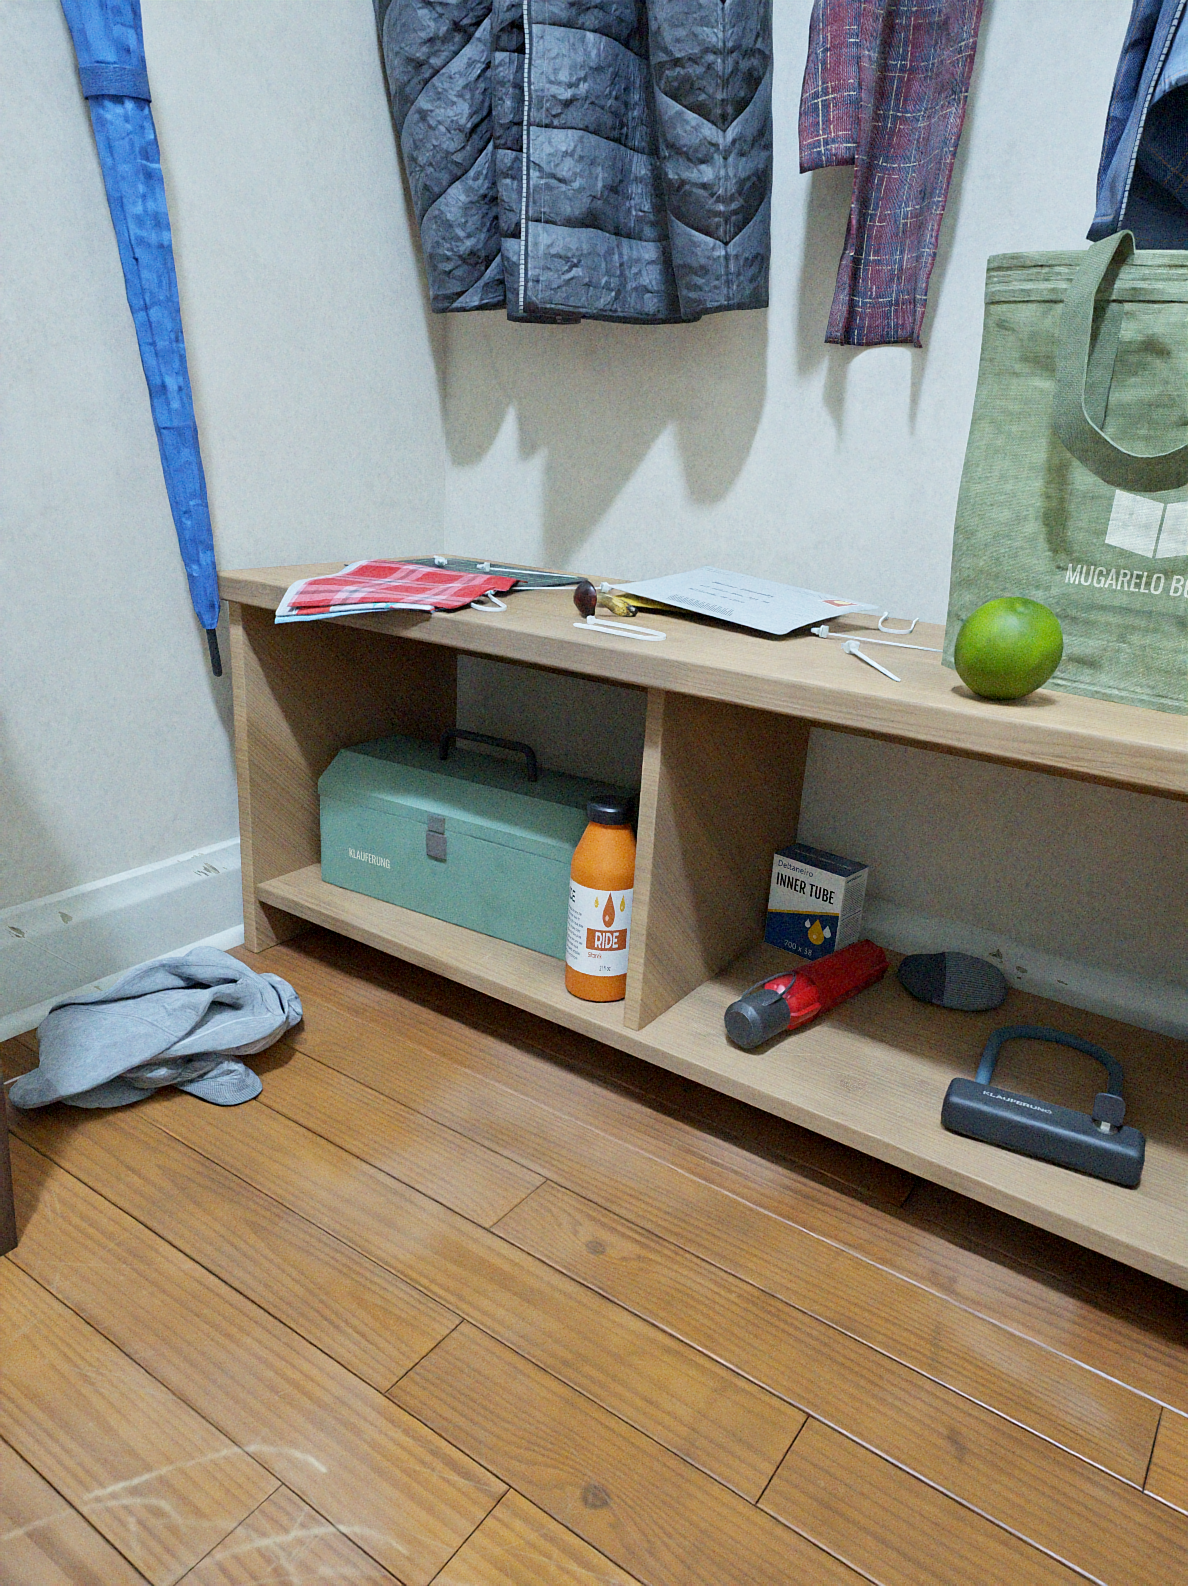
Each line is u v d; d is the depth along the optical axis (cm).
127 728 121.6
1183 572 76.2
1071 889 117.4
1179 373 74.2
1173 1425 77.5
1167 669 78.8
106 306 109.6
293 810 134.7
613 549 140.3
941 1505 70.5
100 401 111.1
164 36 108.8
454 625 102.4
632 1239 91.2
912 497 117.5
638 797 123.7
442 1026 121.2
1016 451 83.4
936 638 105.4
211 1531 66.3
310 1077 110.7
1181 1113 97.6
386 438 143.0
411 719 148.4
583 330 135.6
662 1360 79.7
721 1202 96.2
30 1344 78.4
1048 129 103.3
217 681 129.9
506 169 120.8
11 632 109.0
